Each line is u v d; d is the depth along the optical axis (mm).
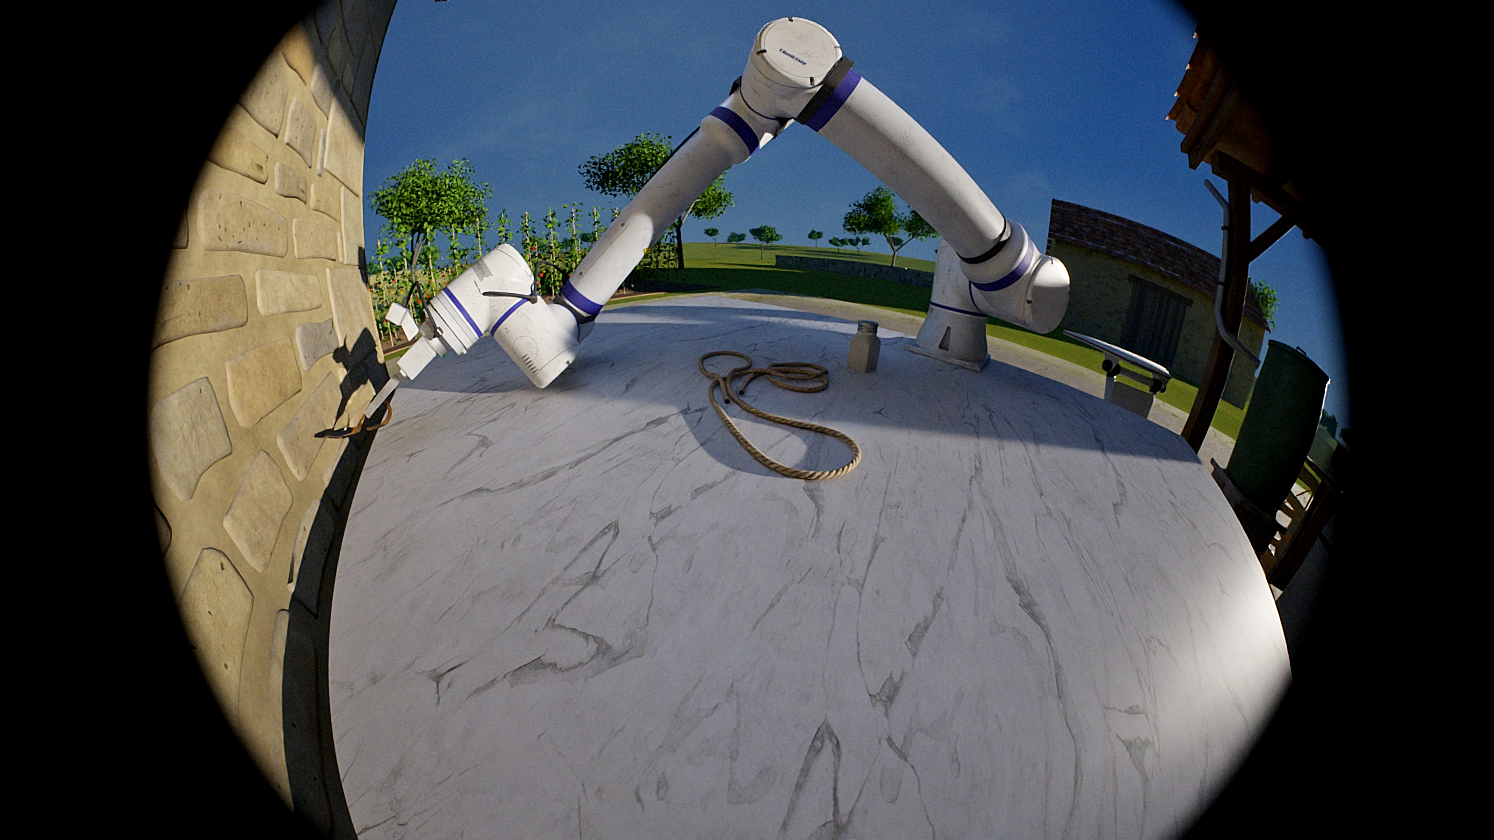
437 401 474
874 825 80
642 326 950
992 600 194
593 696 140
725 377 560
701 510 289
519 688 133
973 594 202
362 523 204
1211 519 188
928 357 765
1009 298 510
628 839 72
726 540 259
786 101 350
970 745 107
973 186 399
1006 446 393
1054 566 210
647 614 195
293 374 204
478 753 89
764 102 372
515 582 200
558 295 546
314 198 198
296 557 140
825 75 293
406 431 374
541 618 179
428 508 248
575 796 87
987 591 202
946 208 425
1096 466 340
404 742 71
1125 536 218
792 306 5965
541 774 92
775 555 246
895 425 440
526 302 424
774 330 920
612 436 394
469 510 257
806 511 291
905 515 284
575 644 168
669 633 184
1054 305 487
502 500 276
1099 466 340
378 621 131
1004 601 191
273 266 130
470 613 167
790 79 295
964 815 72
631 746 118
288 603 99
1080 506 272
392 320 288
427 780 59
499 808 66
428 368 655
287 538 136
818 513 289
